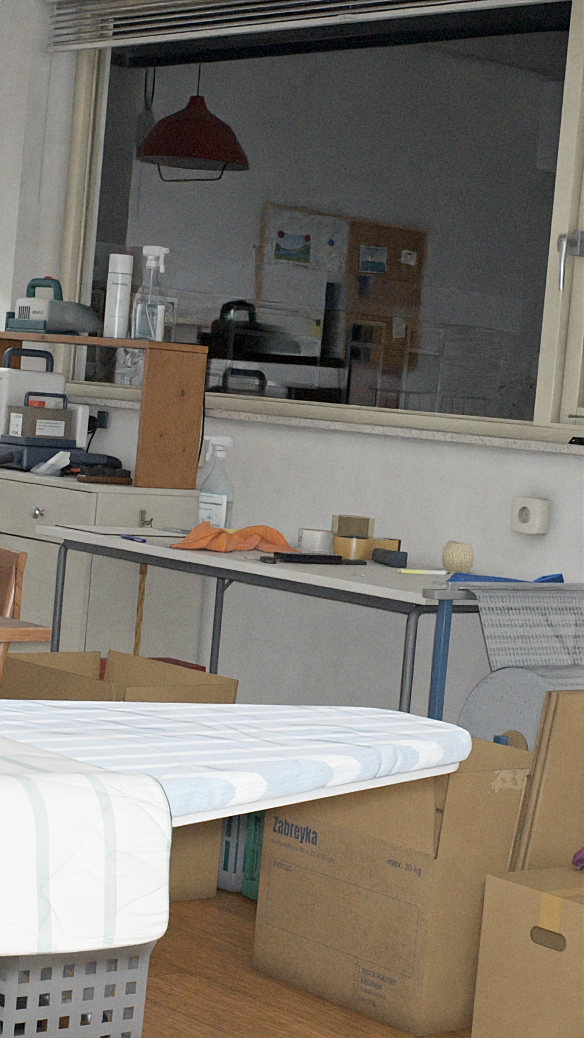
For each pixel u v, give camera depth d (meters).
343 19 5.758
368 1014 4.096
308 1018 4.046
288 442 5.813
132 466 6.320
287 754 1.553
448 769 1.717
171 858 4.853
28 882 1.284
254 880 4.980
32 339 6.259
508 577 5.206
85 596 5.809
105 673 5.281
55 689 4.857
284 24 5.937
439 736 1.703
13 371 6.302
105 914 1.318
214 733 1.619
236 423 5.976
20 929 1.277
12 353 6.332
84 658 5.242
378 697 5.528
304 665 5.741
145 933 1.341
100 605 5.841
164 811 1.362
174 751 1.525
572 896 3.735
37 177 6.828
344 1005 4.148
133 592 5.908
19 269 6.819
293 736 1.637
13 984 3.516
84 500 5.811
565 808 4.009
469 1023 4.077
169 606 5.993
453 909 4.020
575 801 4.023
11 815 1.284
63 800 1.313
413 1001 4.006
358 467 5.607
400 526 5.486
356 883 4.132
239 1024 3.970
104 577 5.840
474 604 4.604
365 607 5.573
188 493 5.992
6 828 1.278
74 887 1.306
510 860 4.012
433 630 5.389
